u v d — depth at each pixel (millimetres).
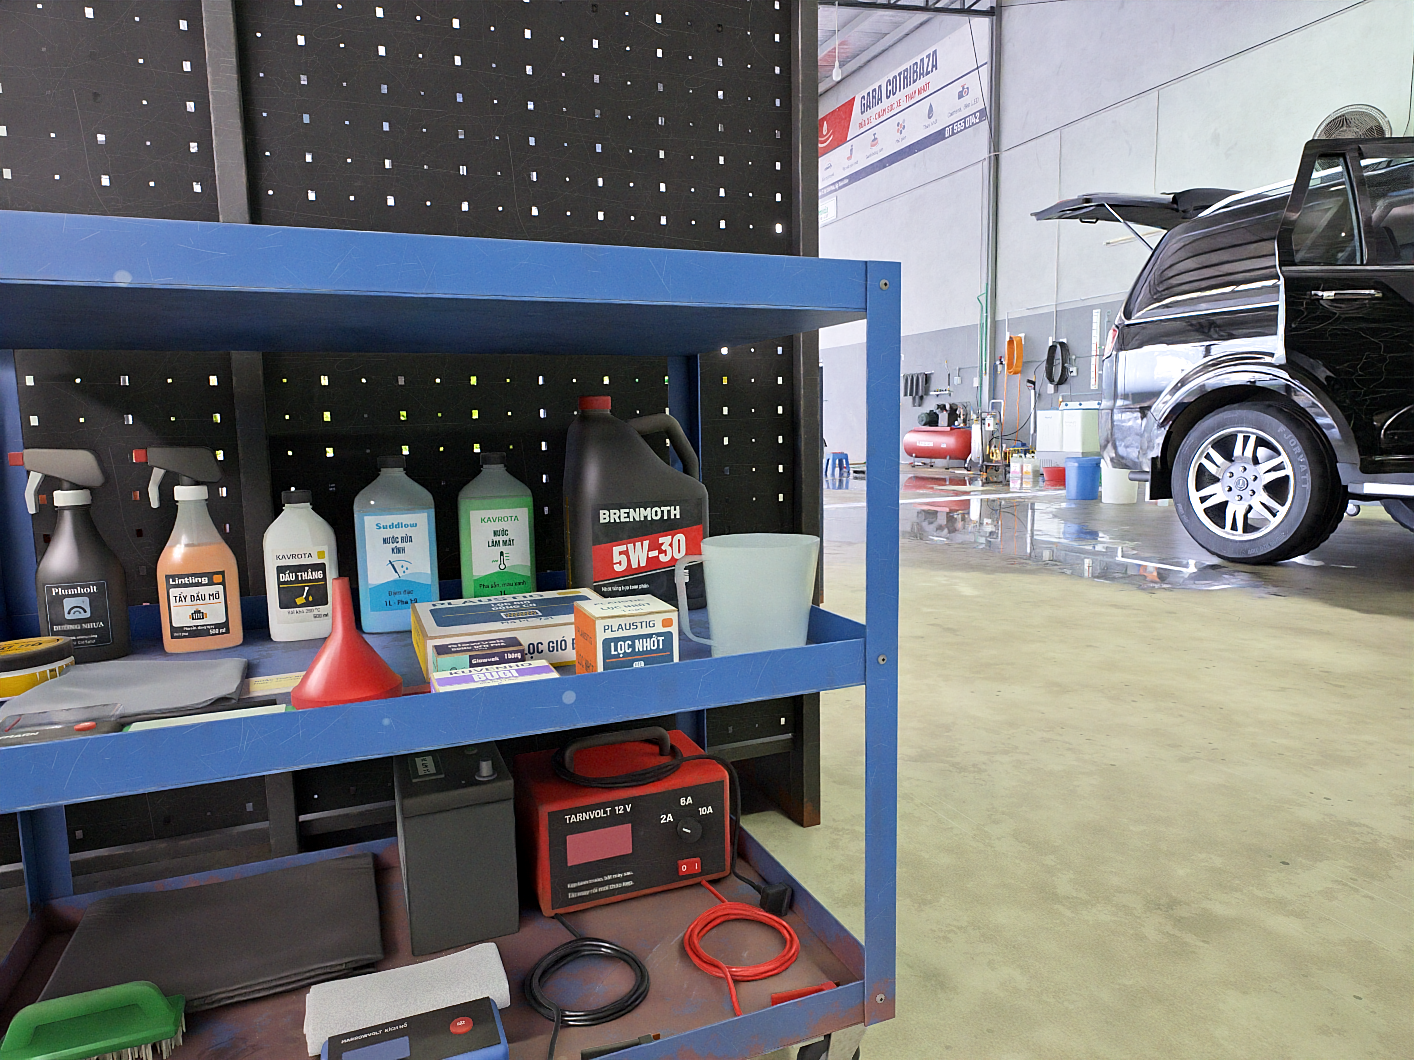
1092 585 3803
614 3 1343
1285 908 1309
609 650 830
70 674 896
